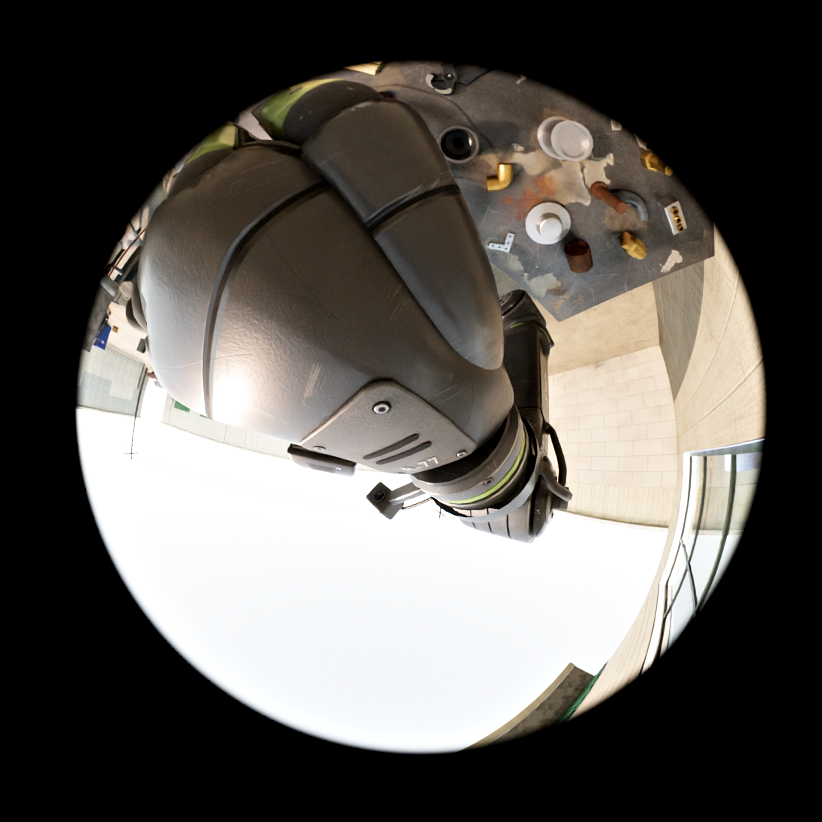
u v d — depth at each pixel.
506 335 0.206
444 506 0.094
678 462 0.809
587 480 1.888
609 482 1.595
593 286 0.382
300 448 0.371
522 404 0.131
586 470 1.942
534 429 0.118
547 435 0.141
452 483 0.061
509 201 0.246
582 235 0.253
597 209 0.170
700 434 0.362
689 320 0.305
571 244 0.288
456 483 0.061
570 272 0.375
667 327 0.687
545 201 0.214
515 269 0.435
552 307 0.536
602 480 1.691
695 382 0.396
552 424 2.630
